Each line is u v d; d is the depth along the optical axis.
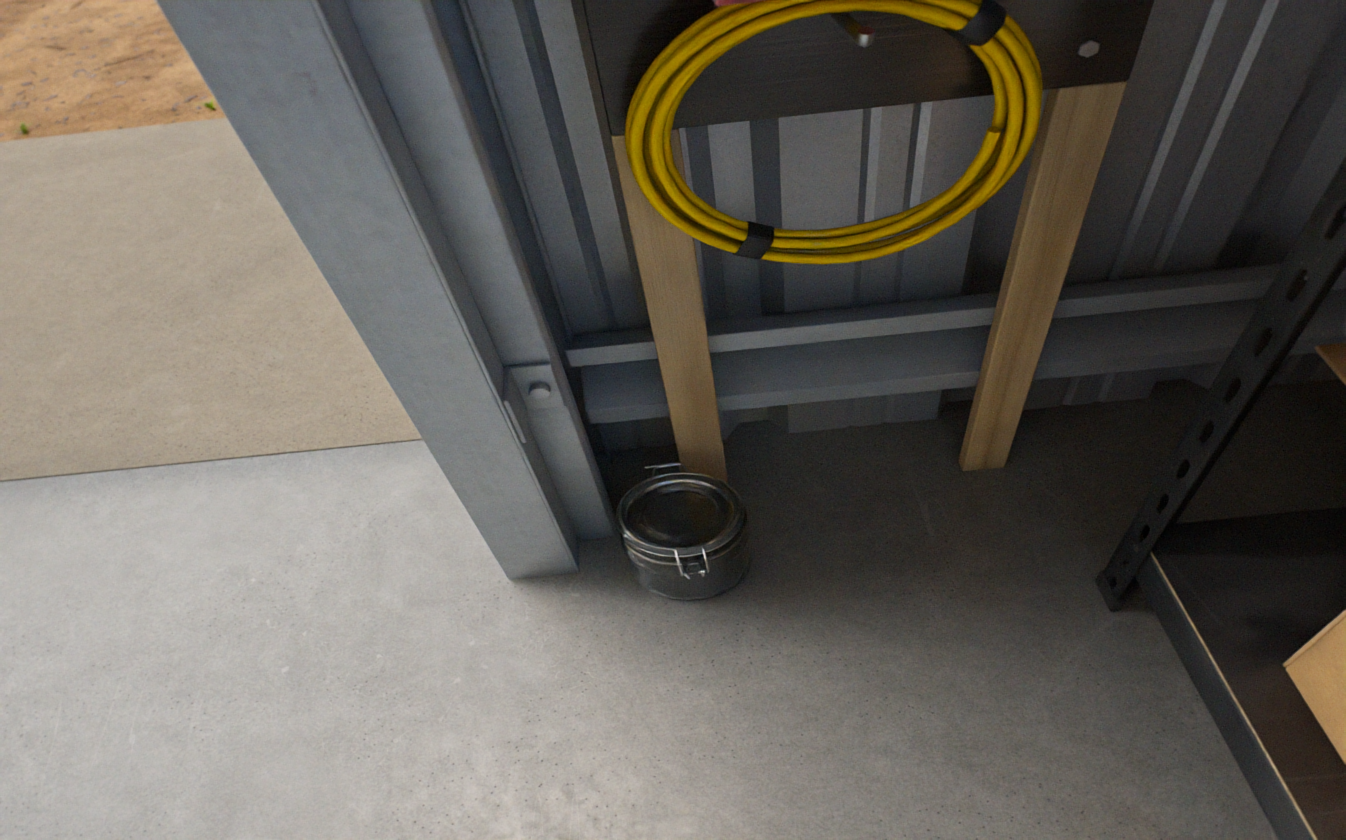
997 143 0.604
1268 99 0.718
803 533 0.949
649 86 0.542
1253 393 0.586
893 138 0.724
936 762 0.776
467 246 0.624
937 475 0.987
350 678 0.877
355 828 0.778
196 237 1.431
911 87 0.594
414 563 0.964
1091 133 0.634
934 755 0.780
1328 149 0.781
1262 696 0.677
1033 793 0.752
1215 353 0.874
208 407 1.158
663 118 0.560
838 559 0.924
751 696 0.830
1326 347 0.595
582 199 0.753
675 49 0.529
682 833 0.753
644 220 0.670
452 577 0.948
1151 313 0.888
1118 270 0.867
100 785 0.823
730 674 0.847
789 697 0.827
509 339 0.704
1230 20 0.660
